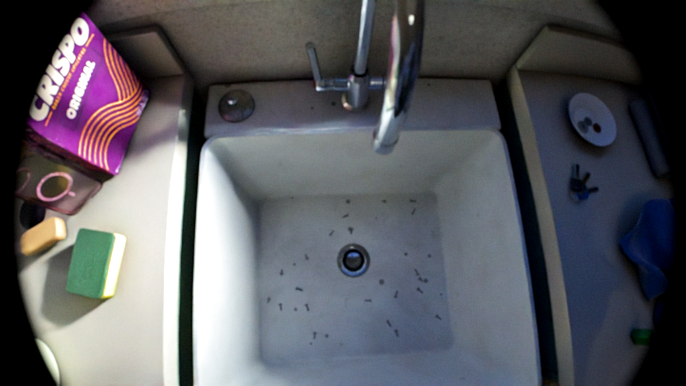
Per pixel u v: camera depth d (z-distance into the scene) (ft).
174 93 1.525
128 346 1.232
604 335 1.326
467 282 2.203
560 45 1.425
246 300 2.150
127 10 1.104
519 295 1.605
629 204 1.496
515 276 1.642
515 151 1.809
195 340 1.406
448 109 1.753
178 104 1.510
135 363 1.217
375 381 1.871
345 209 2.636
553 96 1.627
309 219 2.602
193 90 1.768
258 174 2.166
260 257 2.508
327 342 2.381
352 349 2.376
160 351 1.237
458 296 2.351
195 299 1.451
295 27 1.388
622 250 1.432
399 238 2.597
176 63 1.459
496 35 1.467
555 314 1.438
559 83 1.653
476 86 1.802
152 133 1.468
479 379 1.748
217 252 1.720
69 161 1.416
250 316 2.209
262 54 1.551
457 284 2.365
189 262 1.661
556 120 1.589
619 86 1.691
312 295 2.459
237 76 1.708
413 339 2.412
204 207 1.590
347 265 2.525
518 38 1.481
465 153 2.023
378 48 1.563
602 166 1.539
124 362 1.215
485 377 1.767
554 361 1.476
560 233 1.437
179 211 1.482
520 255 1.597
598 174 1.526
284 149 1.833
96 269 1.201
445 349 2.397
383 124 0.787
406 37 0.583
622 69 1.550
